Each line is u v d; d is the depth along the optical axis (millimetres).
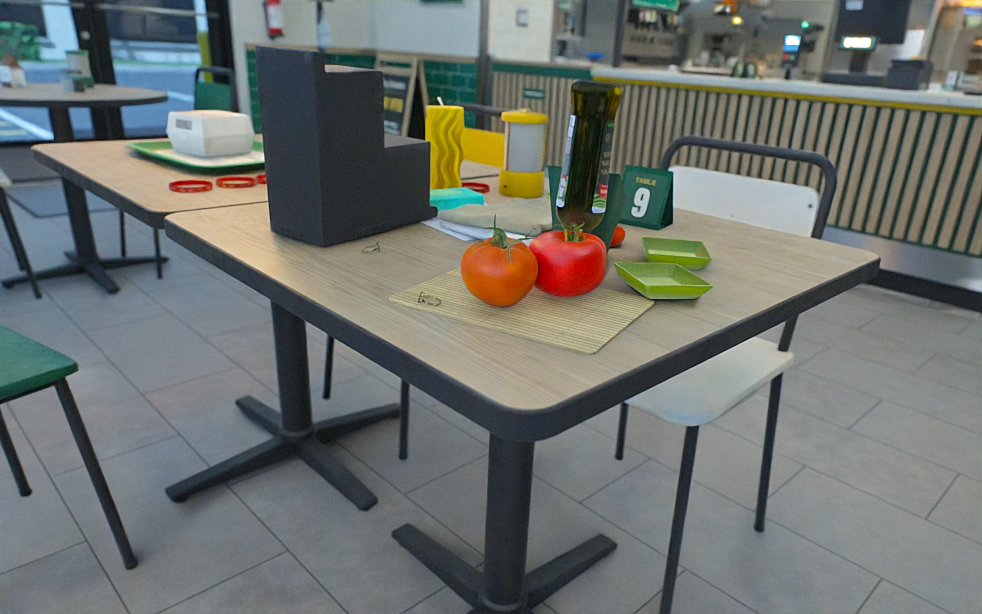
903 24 3311
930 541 1573
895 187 3164
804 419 2084
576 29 6577
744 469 1811
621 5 4048
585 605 1336
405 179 965
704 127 3794
